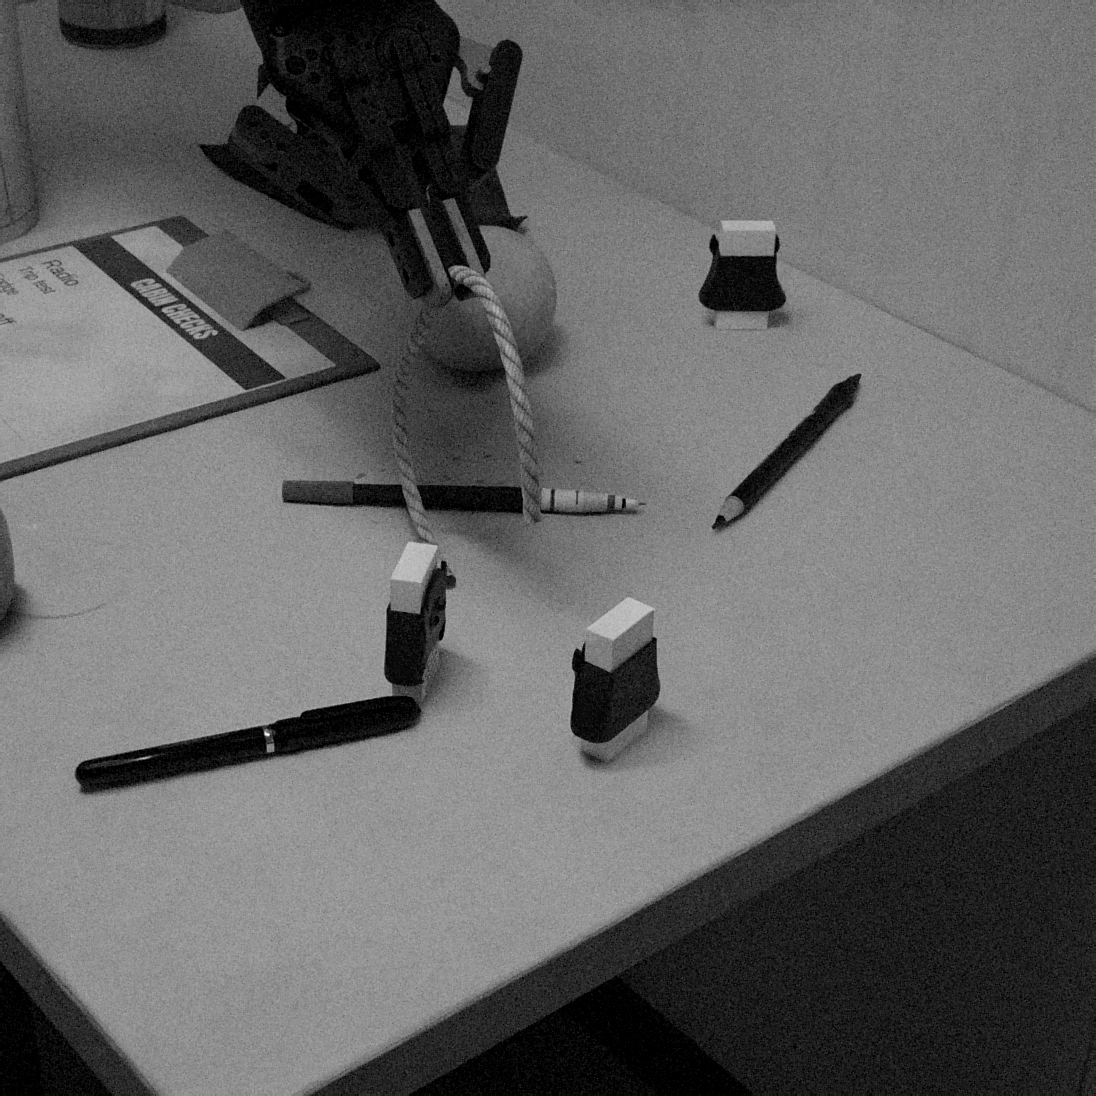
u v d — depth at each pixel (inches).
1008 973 51.04
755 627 36.29
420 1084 28.59
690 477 40.50
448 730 33.64
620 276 48.00
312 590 36.91
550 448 41.31
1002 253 43.74
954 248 44.74
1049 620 36.69
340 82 33.05
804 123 47.02
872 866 53.82
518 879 30.70
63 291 46.20
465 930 29.77
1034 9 41.07
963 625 36.49
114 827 31.45
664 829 31.72
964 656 35.71
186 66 58.79
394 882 30.58
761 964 59.18
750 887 31.87
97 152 53.40
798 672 35.20
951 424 42.53
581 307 46.61
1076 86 40.89
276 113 33.12
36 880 30.42
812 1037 58.39
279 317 45.30
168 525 38.59
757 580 37.53
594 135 52.95
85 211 50.31
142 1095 27.39
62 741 33.15
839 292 47.58
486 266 33.55
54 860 30.79
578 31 52.11
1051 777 47.67
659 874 30.86
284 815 31.78
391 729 33.47
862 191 46.30
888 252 46.29
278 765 32.78
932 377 44.22
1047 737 47.35
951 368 44.59
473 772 32.76
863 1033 56.47
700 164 50.18
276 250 48.72
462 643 35.67
